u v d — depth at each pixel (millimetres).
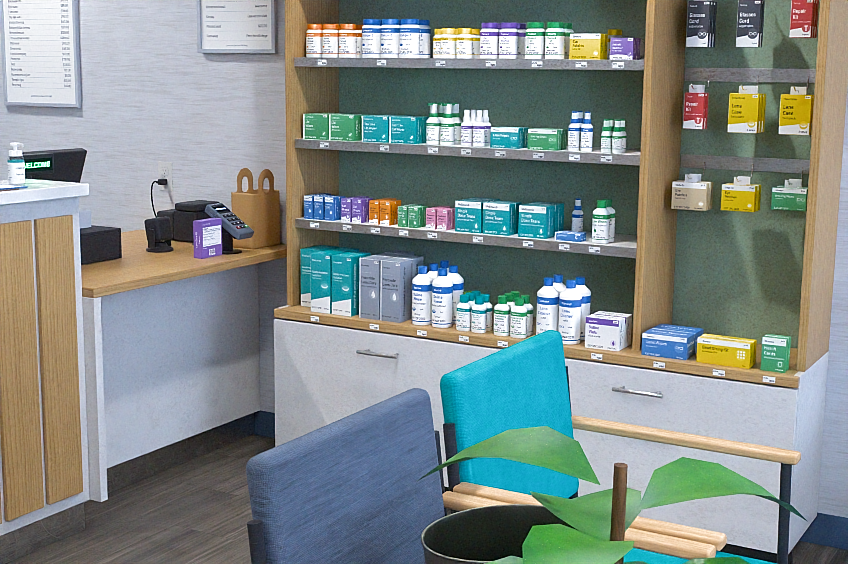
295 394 4177
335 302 4079
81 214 4140
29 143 5172
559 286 3758
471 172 4125
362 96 4295
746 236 3691
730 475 1261
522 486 2410
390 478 2003
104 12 4858
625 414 3580
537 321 3723
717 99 3675
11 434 3445
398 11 4174
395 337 3941
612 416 3601
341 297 4064
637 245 3568
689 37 3547
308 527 1806
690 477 1241
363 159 4331
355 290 4062
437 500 2128
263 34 4474
